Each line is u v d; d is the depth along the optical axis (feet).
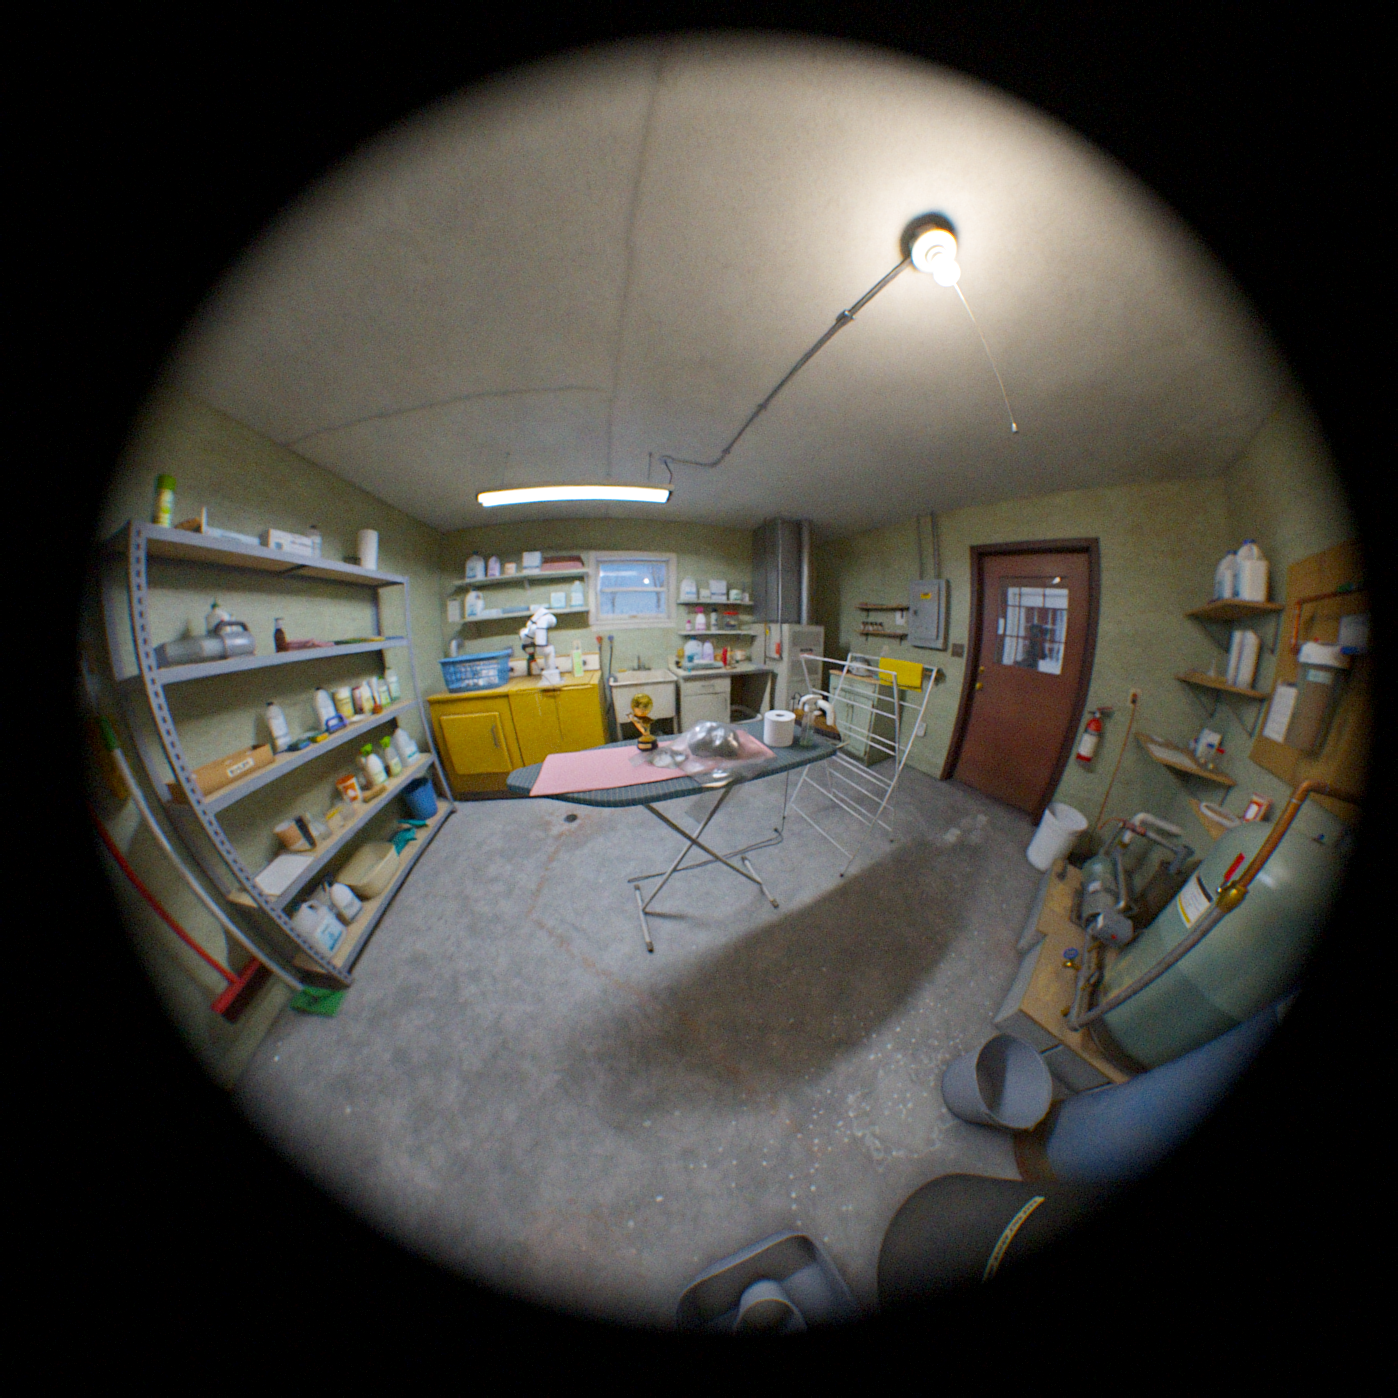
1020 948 1.317
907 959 1.971
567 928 2.555
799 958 2.367
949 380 1.463
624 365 1.868
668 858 4.326
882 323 1.065
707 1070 1.018
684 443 3.852
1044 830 2.491
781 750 2.896
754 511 7.265
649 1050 1.176
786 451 4.063
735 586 9.321
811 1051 1.149
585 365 1.717
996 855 3.103
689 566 8.509
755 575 9.214
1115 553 1.581
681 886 3.700
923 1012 1.218
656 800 2.067
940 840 4.003
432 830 3.195
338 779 1.578
